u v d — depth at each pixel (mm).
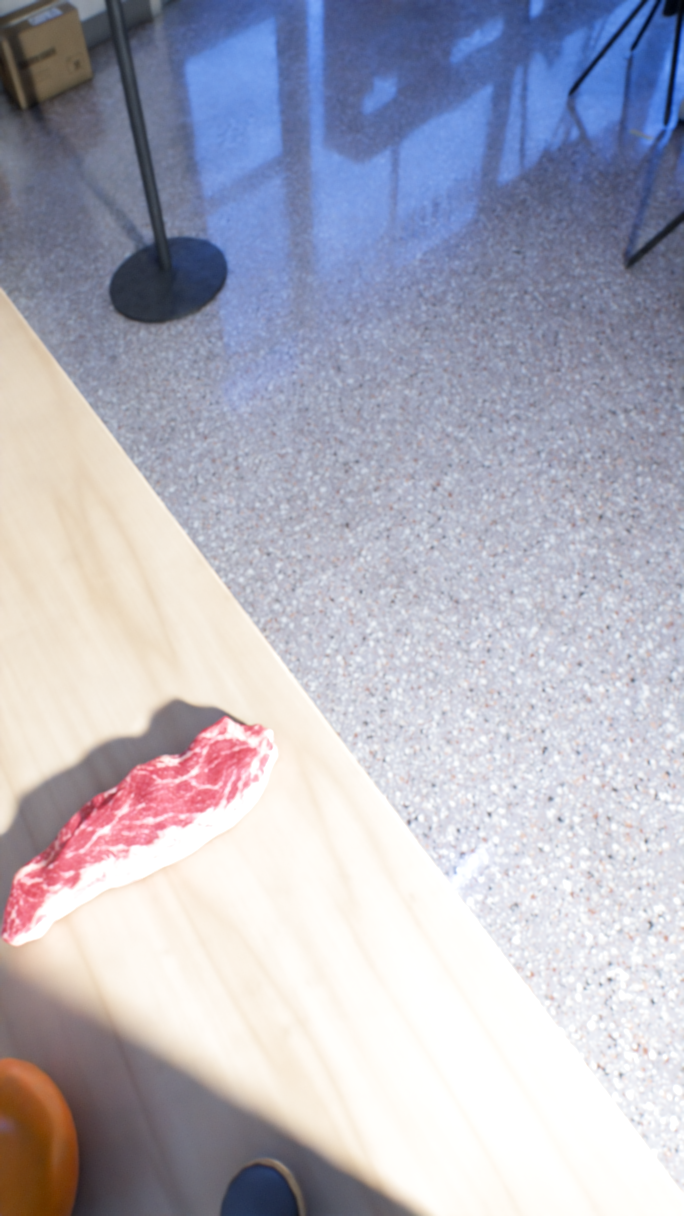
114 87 3023
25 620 366
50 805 307
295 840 282
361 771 293
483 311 1810
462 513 1462
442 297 1868
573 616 1291
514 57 2575
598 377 1615
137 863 277
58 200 2527
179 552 375
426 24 2865
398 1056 237
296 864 277
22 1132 200
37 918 272
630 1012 951
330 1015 247
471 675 1259
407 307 1869
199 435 1722
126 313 2042
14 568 387
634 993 962
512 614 1314
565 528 1401
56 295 2179
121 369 1919
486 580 1363
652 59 2402
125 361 1936
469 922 256
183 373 1866
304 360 1816
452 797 1146
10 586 380
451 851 1101
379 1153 224
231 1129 233
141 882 282
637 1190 209
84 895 275
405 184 2211
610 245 1876
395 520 1480
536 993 980
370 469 1571
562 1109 223
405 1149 223
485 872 1076
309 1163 225
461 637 1304
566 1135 219
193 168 2497
